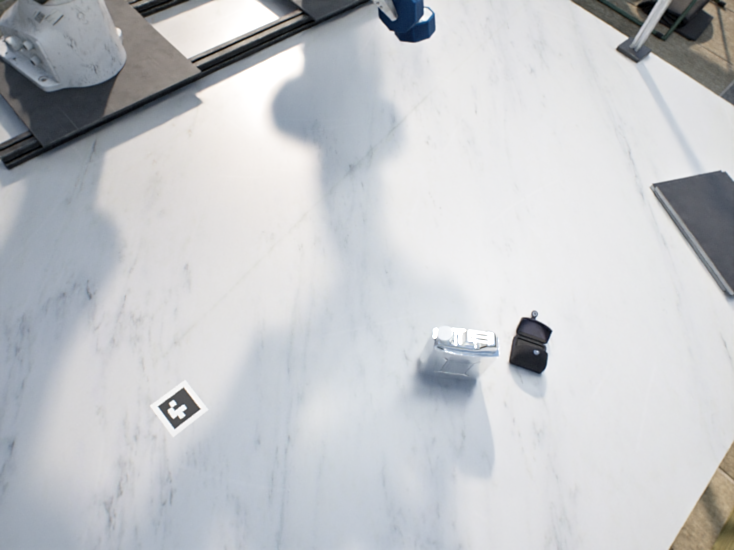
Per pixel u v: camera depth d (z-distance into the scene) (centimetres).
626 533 64.5
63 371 66.8
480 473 66.3
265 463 64.0
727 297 85.1
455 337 64.4
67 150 85.0
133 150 86.5
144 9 103.3
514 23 117.7
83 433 63.3
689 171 99.5
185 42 101.7
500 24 116.9
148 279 74.8
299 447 65.4
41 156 83.8
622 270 85.4
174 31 103.0
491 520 63.6
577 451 69.1
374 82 101.9
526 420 70.6
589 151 99.0
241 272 77.1
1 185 80.1
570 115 103.7
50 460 61.3
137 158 85.8
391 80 102.8
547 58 112.4
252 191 85.0
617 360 76.8
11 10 82.7
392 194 88.0
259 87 97.5
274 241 80.6
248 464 63.7
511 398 71.9
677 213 90.9
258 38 100.2
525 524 63.7
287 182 86.7
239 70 99.3
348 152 91.7
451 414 69.8
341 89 99.8
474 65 108.2
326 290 77.2
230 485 62.2
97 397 65.6
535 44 114.5
